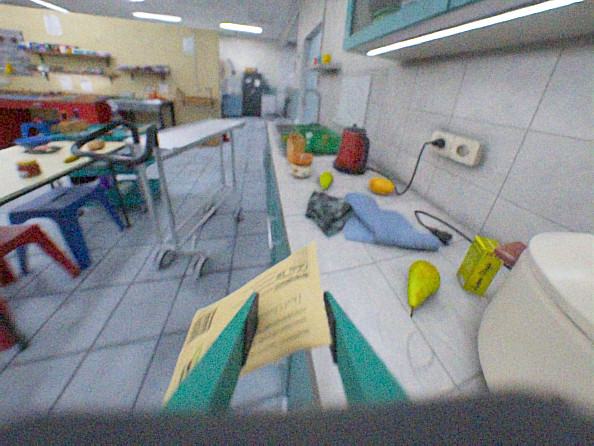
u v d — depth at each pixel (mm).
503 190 454
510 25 335
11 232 758
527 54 408
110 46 2739
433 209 626
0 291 857
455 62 579
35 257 1048
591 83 320
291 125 1905
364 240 465
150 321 833
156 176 2153
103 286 951
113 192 1577
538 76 391
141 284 989
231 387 65
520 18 304
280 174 801
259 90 6367
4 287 876
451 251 448
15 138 2512
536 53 393
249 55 6324
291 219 529
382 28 488
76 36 2585
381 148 964
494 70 474
